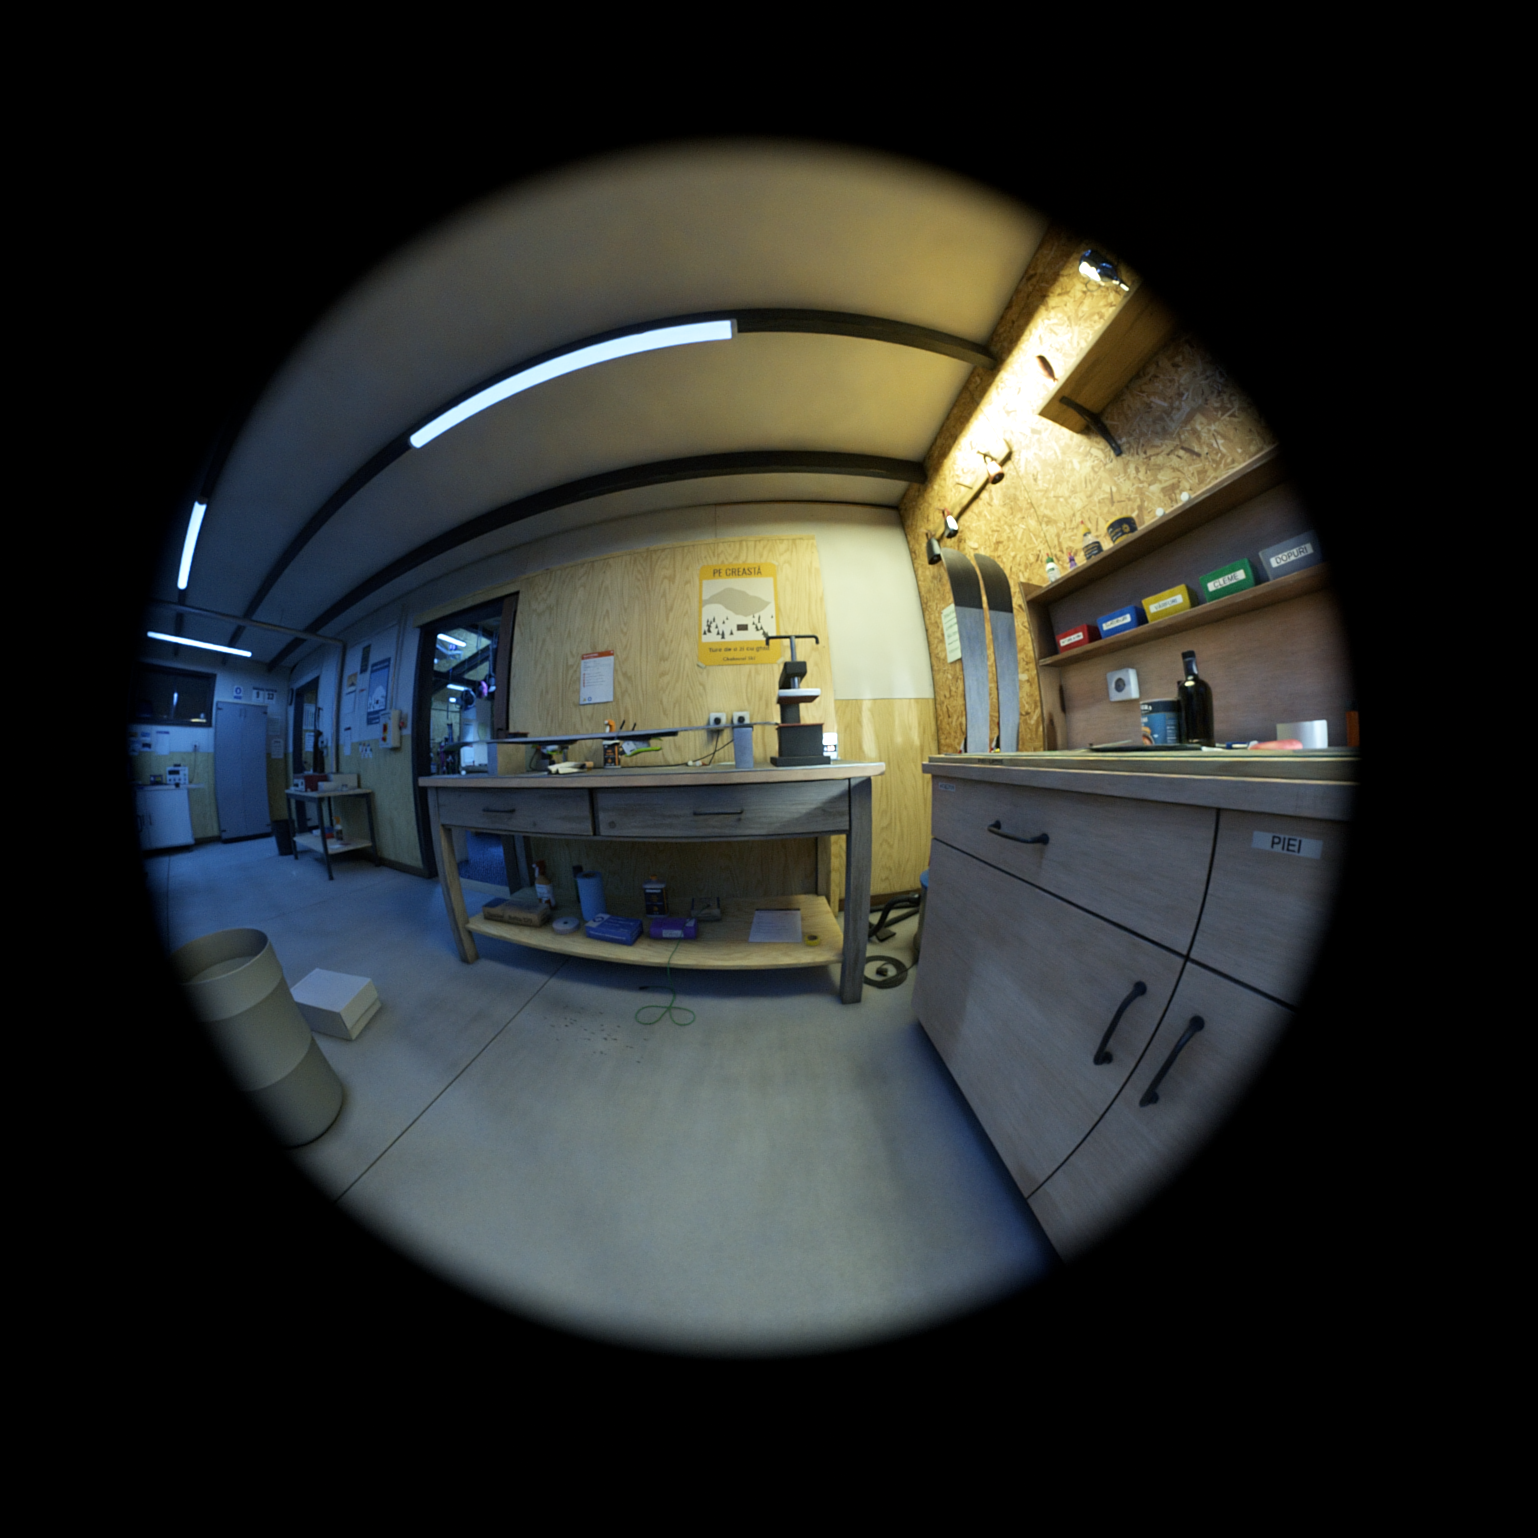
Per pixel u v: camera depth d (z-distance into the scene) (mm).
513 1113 407
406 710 1882
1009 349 422
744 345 717
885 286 384
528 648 1740
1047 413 391
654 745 1689
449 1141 243
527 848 1629
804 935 1164
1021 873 438
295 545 678
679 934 1170
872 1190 264
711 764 1649
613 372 775
